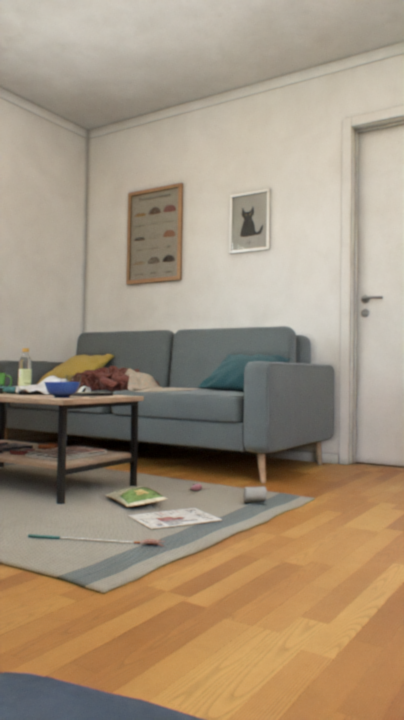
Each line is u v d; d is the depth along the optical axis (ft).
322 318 12.099
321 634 4.074
